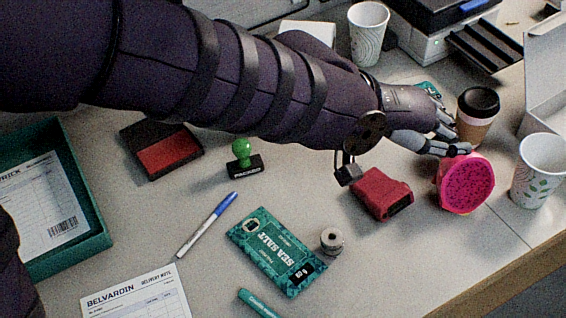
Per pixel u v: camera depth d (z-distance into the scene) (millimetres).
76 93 283
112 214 892
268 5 1110
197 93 329
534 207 835
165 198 905
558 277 1711
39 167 961
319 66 410
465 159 780
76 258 827
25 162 971
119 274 821
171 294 791
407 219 845
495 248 802
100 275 822
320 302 769
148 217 883
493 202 853
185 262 825
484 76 1032
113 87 297
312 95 393
